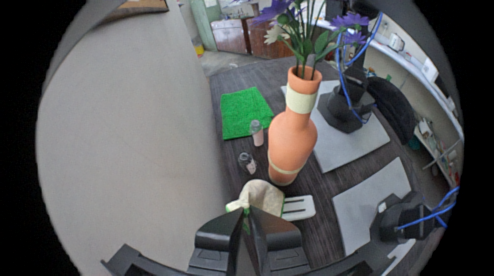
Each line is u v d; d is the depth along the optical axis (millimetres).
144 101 163
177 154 240
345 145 352
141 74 156
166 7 230
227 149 422
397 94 319
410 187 210
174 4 339
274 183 346
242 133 435
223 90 589
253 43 1900
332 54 1350
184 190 218
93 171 54
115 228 54
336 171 330
